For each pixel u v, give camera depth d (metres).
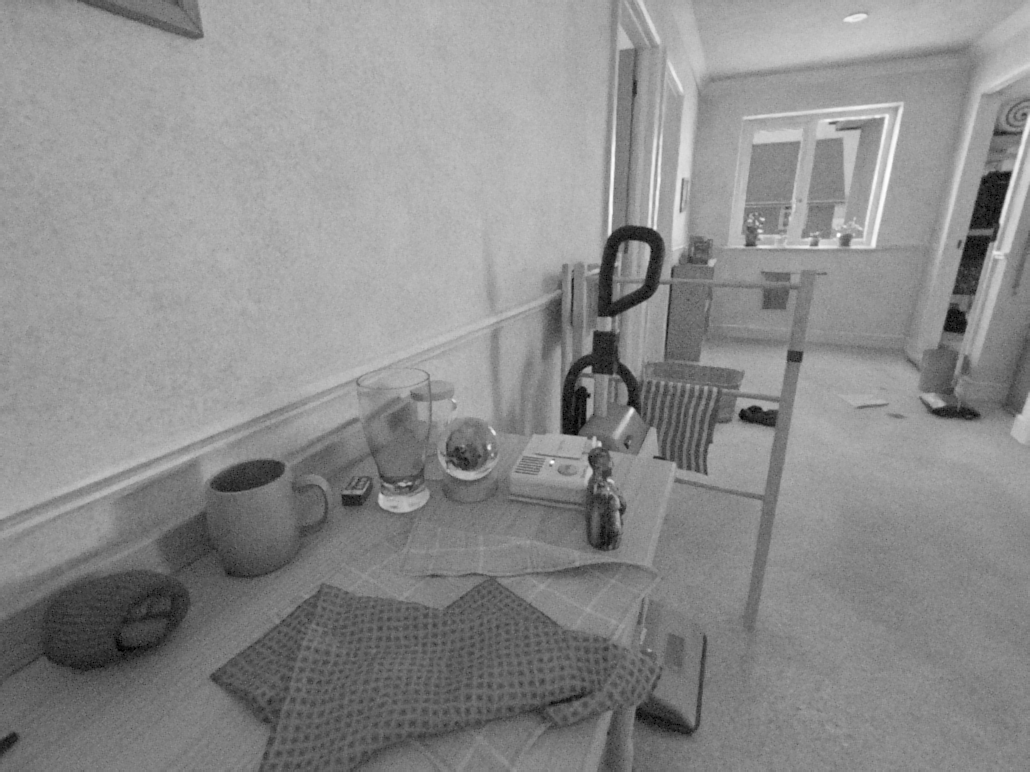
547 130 1.304
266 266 0.574
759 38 3.390
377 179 0.729
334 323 0.683
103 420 0.440
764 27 3.200
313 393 0.633
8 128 0.363
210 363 0.525
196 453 0.510
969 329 2.828
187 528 0.484
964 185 3.681
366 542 0.523
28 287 0.383
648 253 2.954
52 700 0.351
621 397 3.079
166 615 0.388
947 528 1.851
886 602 1.496
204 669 0.374
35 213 0.382
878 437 2.638
